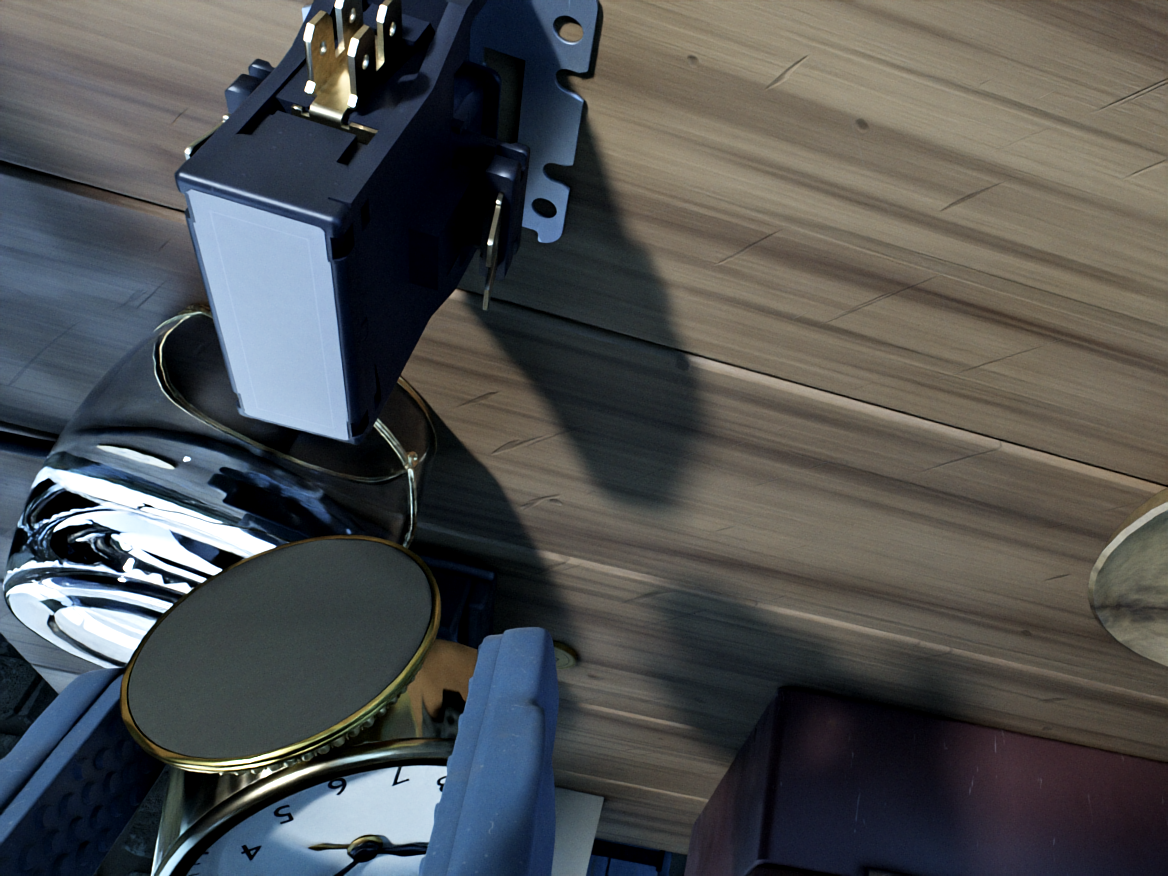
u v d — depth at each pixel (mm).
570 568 309
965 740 367
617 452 253
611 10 153
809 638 331
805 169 174
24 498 312
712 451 248
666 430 243
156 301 224
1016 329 200
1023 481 243
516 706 129
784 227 185
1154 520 231
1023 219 177
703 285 200
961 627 311
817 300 200
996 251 184
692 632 337
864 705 366
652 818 542
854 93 160
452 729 144
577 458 257
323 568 144
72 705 128
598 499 273
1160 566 254
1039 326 199
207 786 134
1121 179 168
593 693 396
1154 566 252
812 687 365
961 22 148
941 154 168
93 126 184
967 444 233
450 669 155
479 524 292
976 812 350
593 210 187
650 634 343
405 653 131
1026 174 169
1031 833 350
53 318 233
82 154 190
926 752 360
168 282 218
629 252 195
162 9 162
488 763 117
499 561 310
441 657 156
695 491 264
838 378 219
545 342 220
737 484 259
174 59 170
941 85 157
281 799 131
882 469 246
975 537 267
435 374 235
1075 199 172
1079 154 165
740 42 155
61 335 239
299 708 123
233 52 167
